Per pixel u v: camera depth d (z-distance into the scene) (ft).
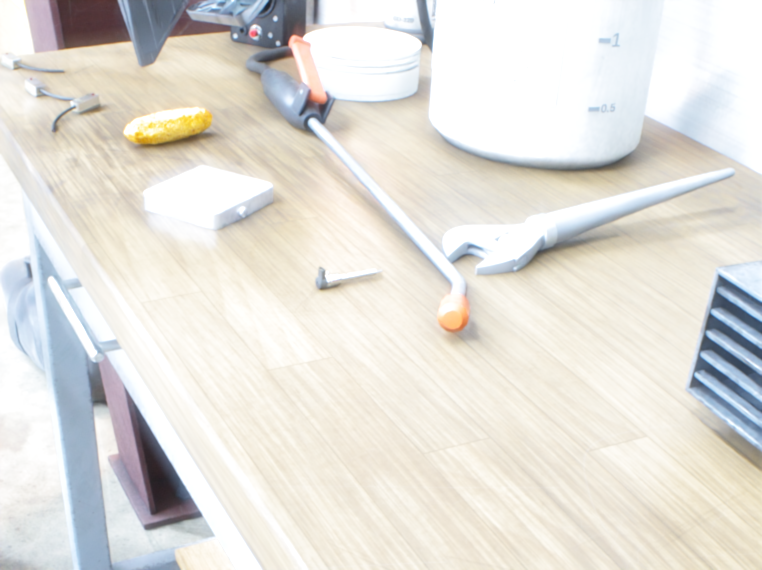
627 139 2.939
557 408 1.968
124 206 2.644
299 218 2.603
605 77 2.752
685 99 3.383
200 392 1.973
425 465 1.816
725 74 3.187
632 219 2.691
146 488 6.332
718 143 3.310
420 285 2.336
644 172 2.975
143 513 6.488
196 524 6.499
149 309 2.218
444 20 2.853
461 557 1.636
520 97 2.792
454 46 2.841
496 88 2.806
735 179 2.984
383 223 2.595
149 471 6.659
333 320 2.199
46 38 4.712
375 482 1.775
